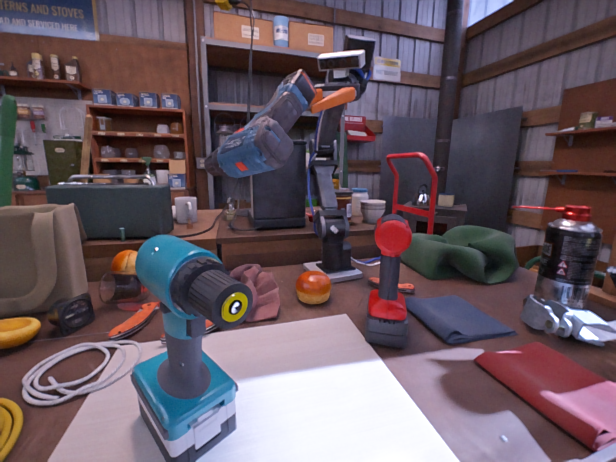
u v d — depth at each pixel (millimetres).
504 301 656
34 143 2305
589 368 431
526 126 2564
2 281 536
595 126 1941
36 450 293
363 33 2989
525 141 2597
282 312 596
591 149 2059
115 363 428
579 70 2152
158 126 2472
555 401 346
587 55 2095
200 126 2527
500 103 2825
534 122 2474
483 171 2855
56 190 735
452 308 610
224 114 2535
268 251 882
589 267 566
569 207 587
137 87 2457
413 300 621
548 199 2371
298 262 919
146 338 496
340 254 786
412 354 465
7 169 645
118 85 2414
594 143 2040
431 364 441
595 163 2040
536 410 354
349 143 3182
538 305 517
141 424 327
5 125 625
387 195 3246
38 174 2355
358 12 2922
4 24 2124
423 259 809
